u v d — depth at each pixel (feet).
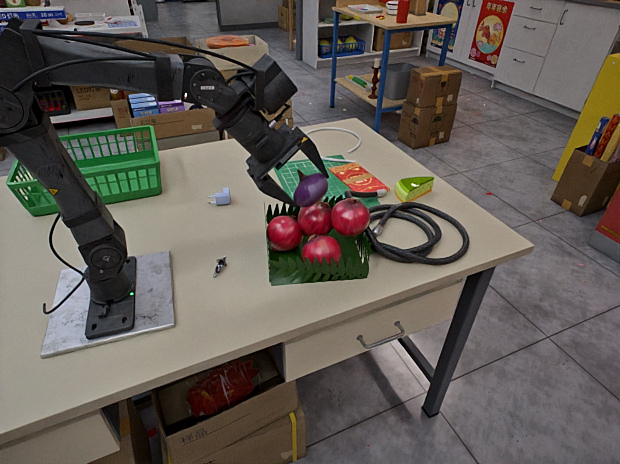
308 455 4.124
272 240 2.720
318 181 2.370
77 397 1.970
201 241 2.932
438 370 4.035
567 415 4.504
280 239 2.688
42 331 2.282
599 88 7.432
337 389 4.703
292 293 2.529
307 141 2.244
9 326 2.309
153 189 3.351
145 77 1.767
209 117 7.031
